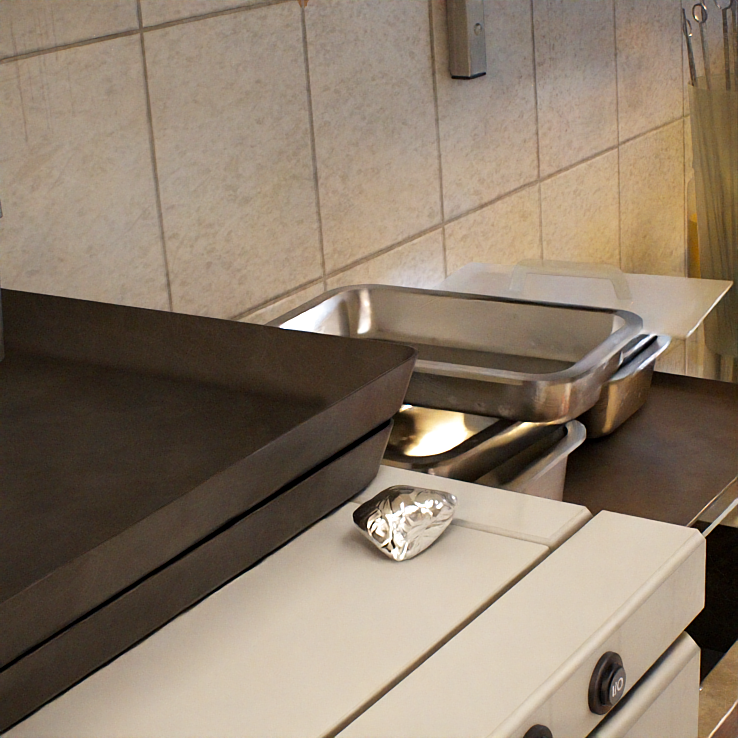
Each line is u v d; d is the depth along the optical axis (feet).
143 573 1.770
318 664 1.772
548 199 5.503
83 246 3.597
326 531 2.113
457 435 3.654
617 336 3.471
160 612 1.843
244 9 3.957
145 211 3.758
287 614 1.893
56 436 2.237
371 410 2.129
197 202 3.916
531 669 1.725
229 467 1.848
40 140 3.431
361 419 2.112
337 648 1.805
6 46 3.302
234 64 3.957
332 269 4.453
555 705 1.704
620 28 5.812
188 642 1.841
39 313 2.632
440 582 1.947
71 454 2.166
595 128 5.743
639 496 4.049
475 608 1.879
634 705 1.936
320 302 3.877
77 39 3.478
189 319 2.448
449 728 1.622
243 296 4.128
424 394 3.448
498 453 3.425
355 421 2.098
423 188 4.799
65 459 2.150
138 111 3.685
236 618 1.891
